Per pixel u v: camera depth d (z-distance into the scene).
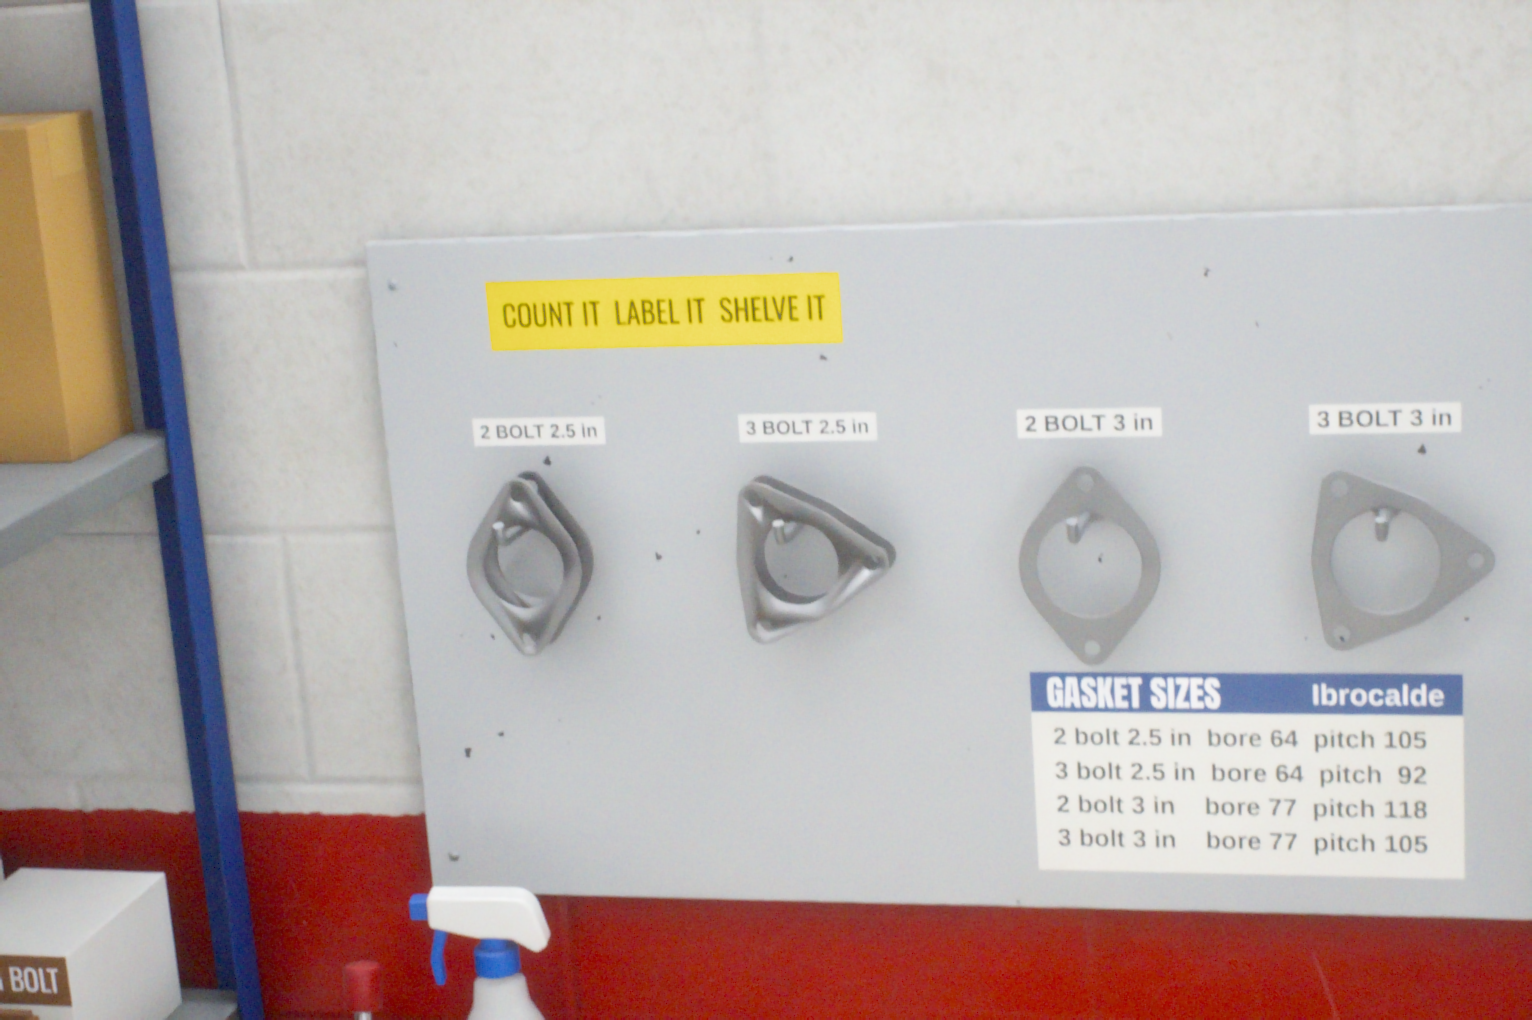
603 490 2.047
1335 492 1.925
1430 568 1.924
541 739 2.112
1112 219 1.911
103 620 2.193
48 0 2.066
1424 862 1.980
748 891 2.106
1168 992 2.072
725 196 1.988
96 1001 2.087
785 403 1.998
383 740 2.165
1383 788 1.972
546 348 2.027
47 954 2.049
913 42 1.929
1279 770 1.986
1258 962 2.050
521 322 2.027
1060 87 1.914
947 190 1.951
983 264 1.939
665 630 2.065
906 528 2.002
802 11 1.941
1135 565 1.971
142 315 2.104
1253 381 1.917
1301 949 2.040
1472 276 1.865
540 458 2.052
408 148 2.033
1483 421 1.889
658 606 2.062
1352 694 1.959
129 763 2.222
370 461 2.105
